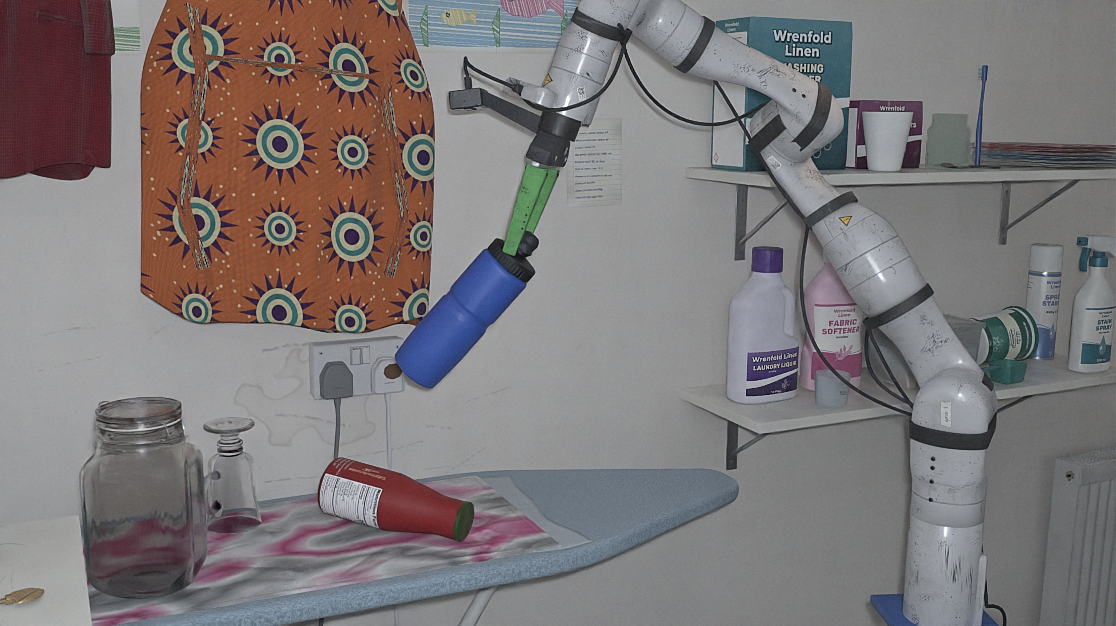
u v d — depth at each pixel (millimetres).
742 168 1817
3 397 1526
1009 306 2330
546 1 1770
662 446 2010
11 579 1008
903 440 2263
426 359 1412
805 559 2203
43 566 1038
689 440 2034
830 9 2008
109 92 1450
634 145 1883
